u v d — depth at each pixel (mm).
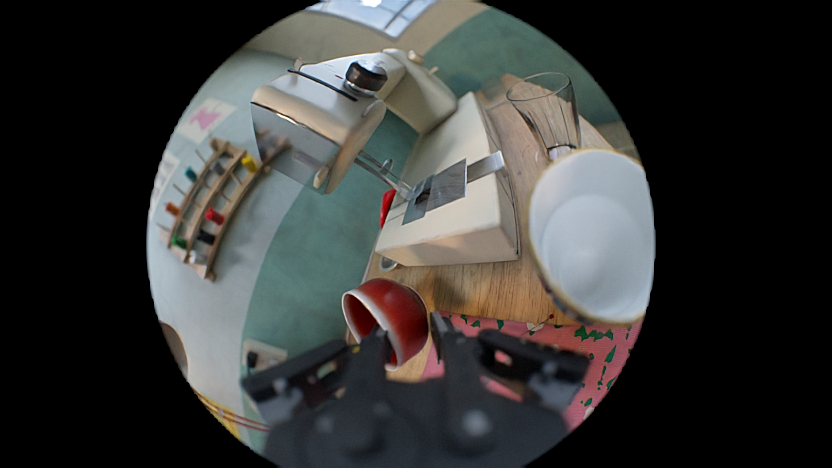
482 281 145
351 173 443
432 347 152
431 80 173
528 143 144
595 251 53
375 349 61
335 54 307
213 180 179
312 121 65
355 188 446
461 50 245
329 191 141
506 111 201
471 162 125
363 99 84
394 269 299
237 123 198
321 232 369
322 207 378
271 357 209
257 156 263
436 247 142
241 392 124
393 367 99
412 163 270
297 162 99
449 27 153
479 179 108
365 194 464
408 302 104
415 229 156
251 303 232
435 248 145
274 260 287
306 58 293
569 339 53
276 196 302
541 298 88
